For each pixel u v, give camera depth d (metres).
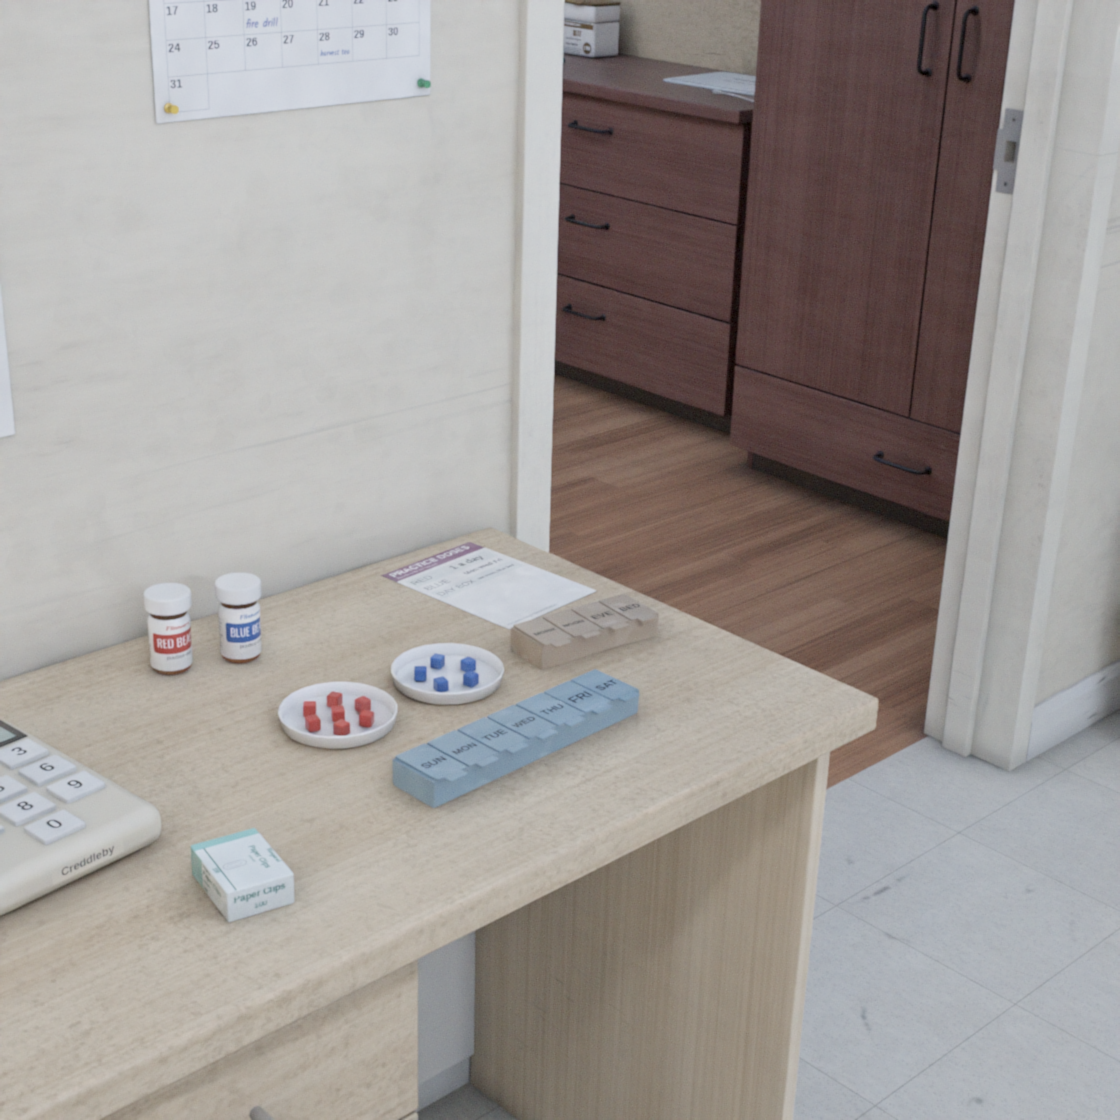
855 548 3.835
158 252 1.551
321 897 1.264
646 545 3.815
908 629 3.463
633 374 4.606
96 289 1.521
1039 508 2.784
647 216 4.427
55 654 1.606
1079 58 2.542
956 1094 2.209
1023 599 2.850
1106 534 2.964
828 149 3.782
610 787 1.418
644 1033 1.914
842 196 3.786
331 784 1.409
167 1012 1.140
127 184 1.510
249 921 1.235
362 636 1.659
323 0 1.586
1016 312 2.706
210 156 1.558
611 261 4.560
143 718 1.500
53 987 1.160
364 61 1.637
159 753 1.446
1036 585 2.826
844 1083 2.222
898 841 2.748
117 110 1.483
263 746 1.462
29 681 1.555
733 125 4.151
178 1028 1.126
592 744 1.482
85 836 1.264
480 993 2.130
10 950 1.196
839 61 3.704
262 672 1.585
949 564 2.940
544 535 1.990
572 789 1.413
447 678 1.578
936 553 3.823
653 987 1.882
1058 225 2.634
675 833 1.793
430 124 1.715
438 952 2.069
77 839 1.260
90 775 1.332
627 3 4.914
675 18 4.801
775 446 4.107
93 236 1.503
